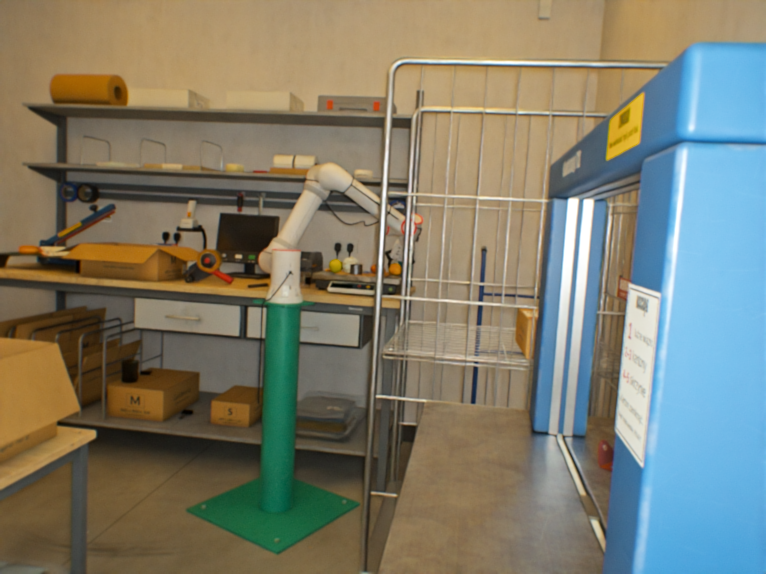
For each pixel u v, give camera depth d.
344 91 3.320
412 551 0.777
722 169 0.477
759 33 1.306
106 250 2.813
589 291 1.234
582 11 3.103
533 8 3.137
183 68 3.446
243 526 2.358
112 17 3.482
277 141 3.401
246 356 3.541
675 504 0.505
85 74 3.326
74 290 2.869
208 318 2.775
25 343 1.621
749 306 0.483
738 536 0.499
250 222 3.277
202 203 3.463
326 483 2.823
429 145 3.277
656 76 0.558
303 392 3.508
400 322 2.429
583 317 1.240
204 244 3.376
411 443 3.415
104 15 3.488
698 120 0.476
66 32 3.532
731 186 0.477
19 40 3.581
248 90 3.082
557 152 3.181
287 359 2.425
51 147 3.610
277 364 2.419
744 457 0.493
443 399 3.388
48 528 2.284
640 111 0.600
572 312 1.243
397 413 2.465
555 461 1.119
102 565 2.066
